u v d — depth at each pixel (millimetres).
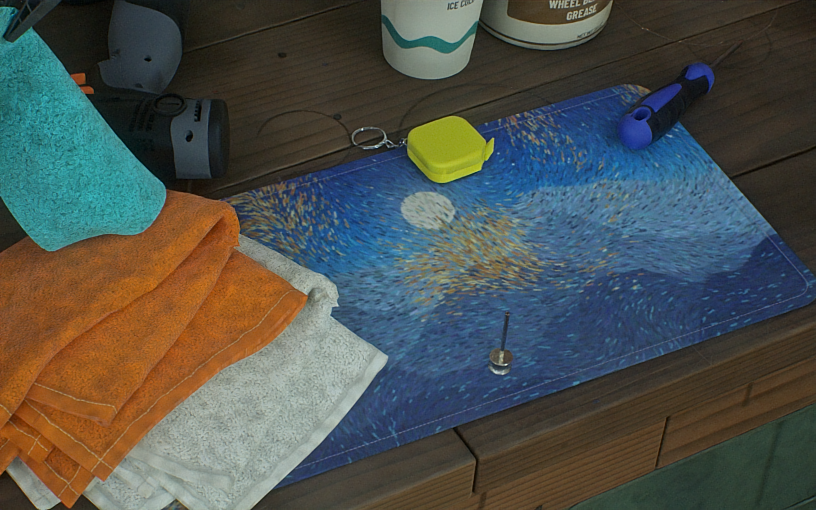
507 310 1382
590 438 1345
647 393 1346
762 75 1580
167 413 1243
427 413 1313
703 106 1549
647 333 1377
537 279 1405
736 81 1573
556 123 1519
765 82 1574
